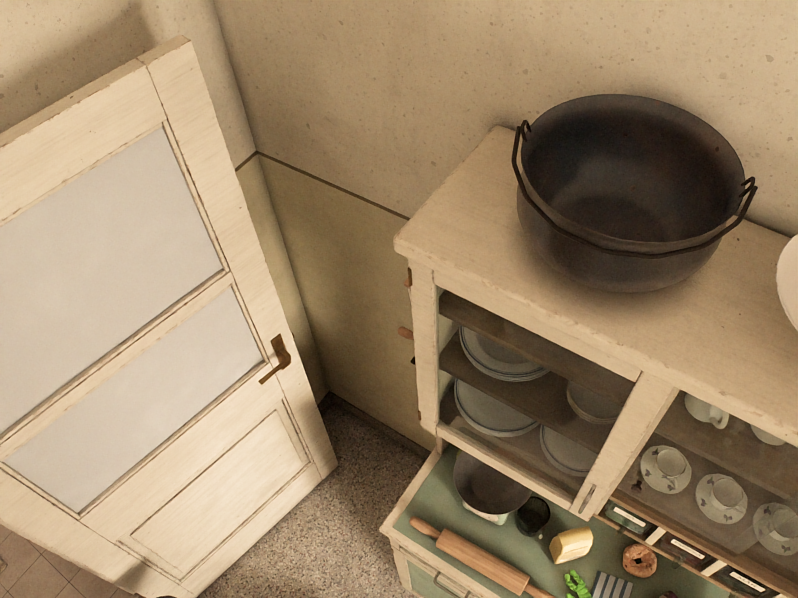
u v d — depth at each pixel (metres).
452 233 0.997
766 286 0.902
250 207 1.832
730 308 0.883
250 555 2.552
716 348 0.845
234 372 1.829
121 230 1.259
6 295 1.139
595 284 0.842
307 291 2.228
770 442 1.050
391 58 1.204
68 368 1.351
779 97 0.826
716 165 0.872
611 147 1.002
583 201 1.014
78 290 1.259
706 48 0.839
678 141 0.929
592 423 1.267
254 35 1.388
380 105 1.319
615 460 1.117
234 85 1.560
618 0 0.865
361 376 2.515
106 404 1.503
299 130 1.555
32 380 1.293
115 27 1.208
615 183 1.019
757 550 1.188
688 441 1.074
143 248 1.328
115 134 1.110
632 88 0.953
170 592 2.257
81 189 1.139
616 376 1.093
